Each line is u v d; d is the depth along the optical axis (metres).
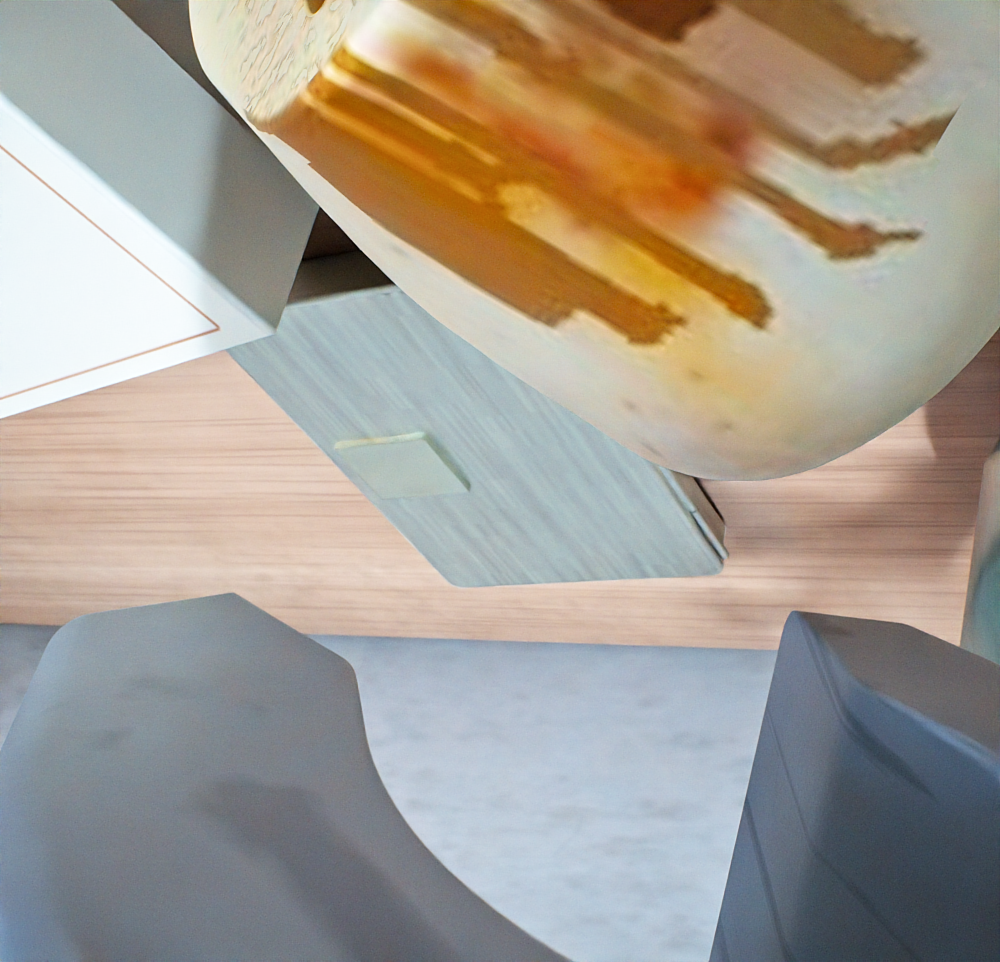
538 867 0.342
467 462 0.283
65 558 0.381
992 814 0.116
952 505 0.283
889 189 0.129
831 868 0.135
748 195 0.127
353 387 0.269
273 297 0.208
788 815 0.147
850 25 0.122
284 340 0.261
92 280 0.204
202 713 0.111
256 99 0.133
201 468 0.328
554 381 0.152
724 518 0.303
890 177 0.128
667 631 0.350
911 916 0.125
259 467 0.322
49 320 0.215
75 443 0.329
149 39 0.197
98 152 0.188
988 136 0.130
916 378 0.143
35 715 0.111
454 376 0.260
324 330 0.256
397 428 0.278
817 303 0.134
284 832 0.093
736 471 0.151
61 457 0.336
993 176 0.132
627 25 0.117
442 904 0.088
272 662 0.122
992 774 0.116
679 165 0.125
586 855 0.340
